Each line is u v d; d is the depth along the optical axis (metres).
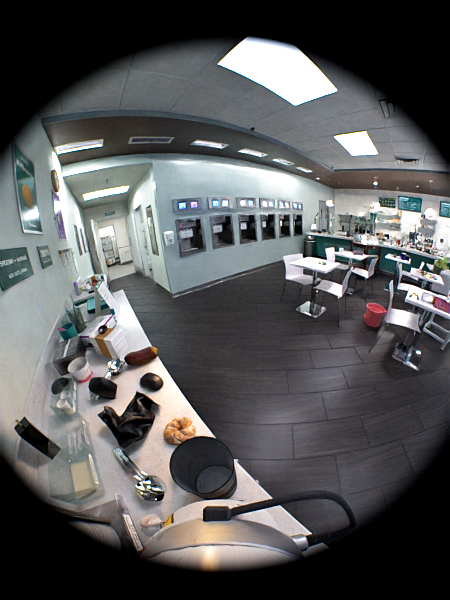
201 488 0.283
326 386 1.426
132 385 0.601
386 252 3.734
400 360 1.389
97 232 4.686
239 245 4.270
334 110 1.212
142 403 0.488
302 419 1.188
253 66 0.729
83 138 1.286
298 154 2.918
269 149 2.778
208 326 2.613
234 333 2.399
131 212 4.657
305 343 2.033
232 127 1.905
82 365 0.655
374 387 1.247
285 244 5.284
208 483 0.295
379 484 0.539
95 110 0.950
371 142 1.697
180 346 2.246
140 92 0.922
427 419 0.741
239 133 2.098
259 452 1.006
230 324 2.606
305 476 0.773
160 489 0.267
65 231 1.834
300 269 2.918
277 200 4.536
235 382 1.659
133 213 4.767
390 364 1.413
